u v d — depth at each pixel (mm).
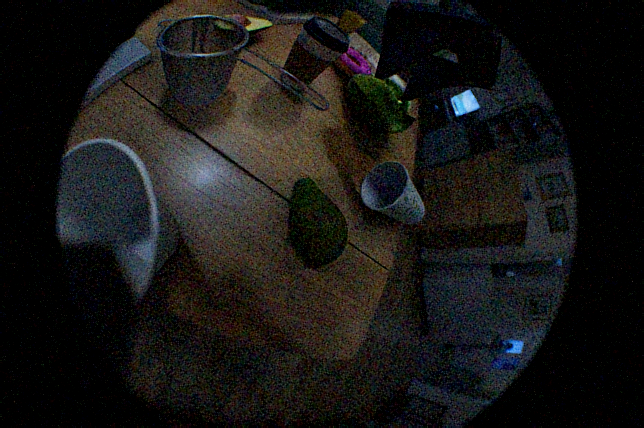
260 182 187
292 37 243
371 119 259
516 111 1083
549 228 661
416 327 1659
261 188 185
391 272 1452
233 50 97
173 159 137
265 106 198
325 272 214
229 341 714
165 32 62
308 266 203
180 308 123
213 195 157
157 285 115
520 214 751
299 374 871
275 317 172
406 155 374
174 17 112
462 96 2113
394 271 1478
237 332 147
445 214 1386
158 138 127
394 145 349
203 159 154
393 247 296
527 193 784
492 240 1076
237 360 706
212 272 147
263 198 185
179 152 140
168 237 80
